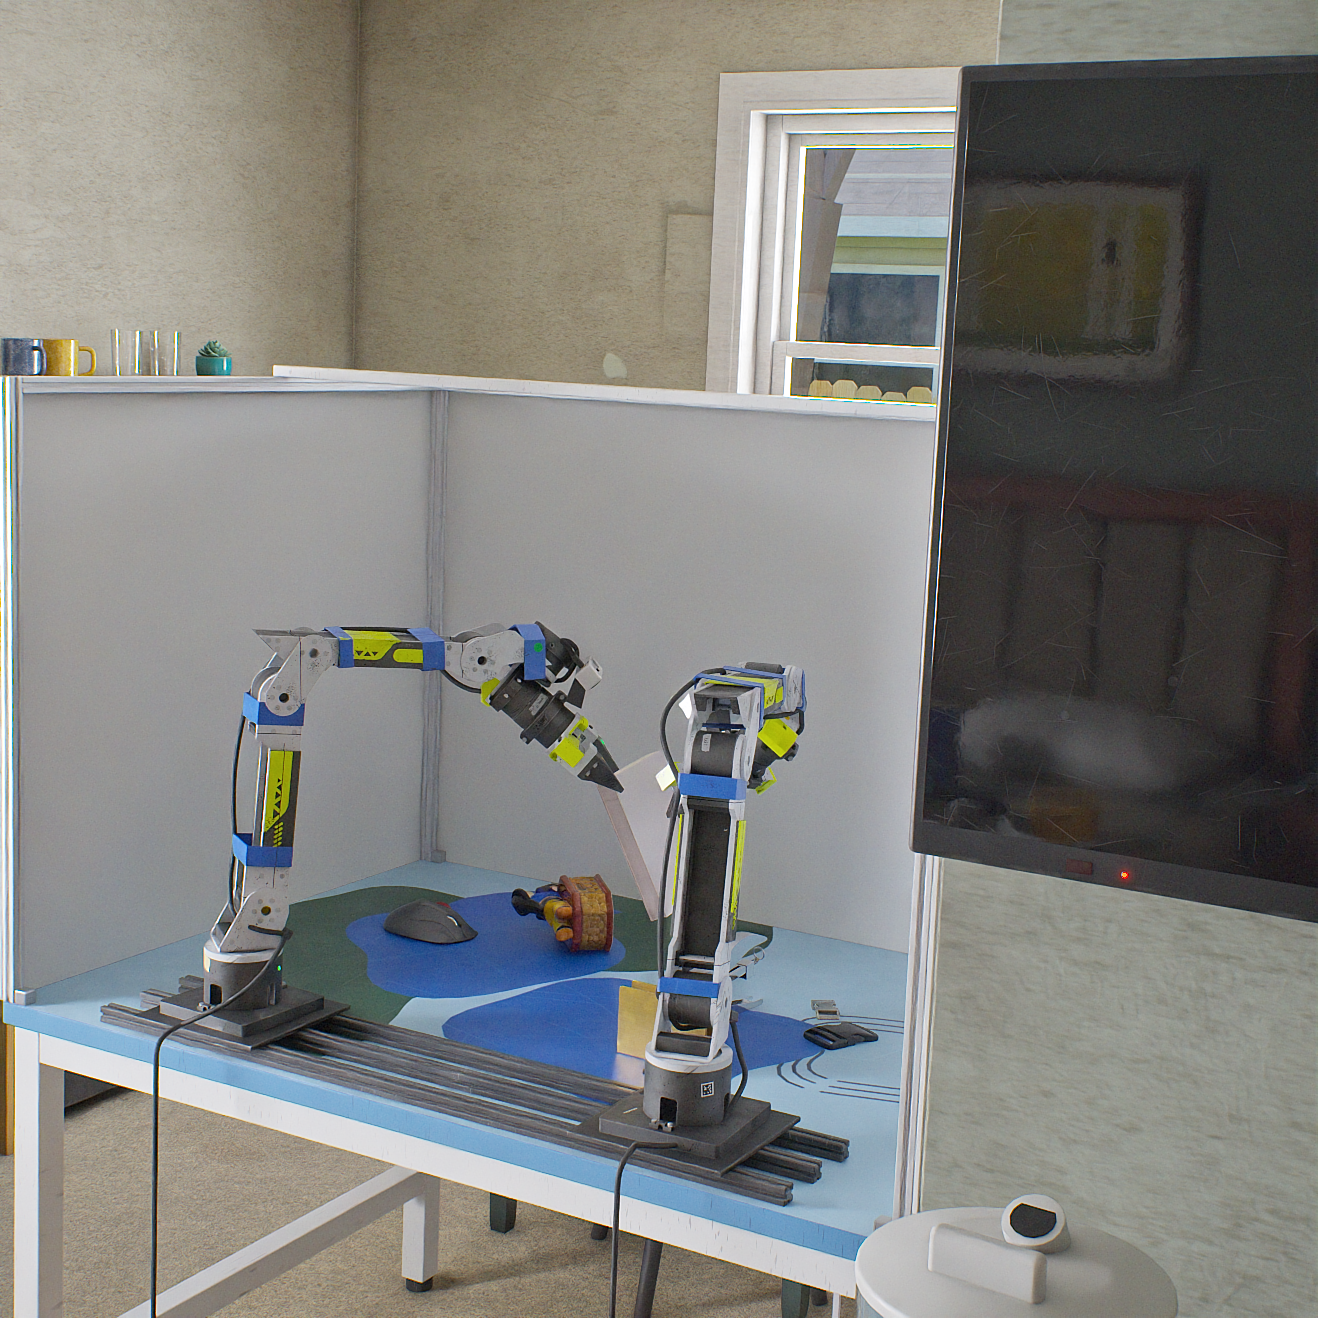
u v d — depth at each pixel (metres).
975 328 1.373
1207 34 1.381
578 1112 2.317
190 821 2.904
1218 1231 1.471
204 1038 2.469
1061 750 1.376
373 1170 3.943
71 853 2.713
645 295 5.017
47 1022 2.602
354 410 3.115
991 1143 1.551
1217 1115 1.462
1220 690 1.319
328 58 5.257
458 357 5.309
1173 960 1.464
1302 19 1.350
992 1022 1.539
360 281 5.436
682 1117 2.206
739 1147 2.197
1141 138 1.304
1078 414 1.344
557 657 2.601
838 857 3.036
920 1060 2.006
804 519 3.000
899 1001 2.783
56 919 2.704
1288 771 1.304
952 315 1.380
